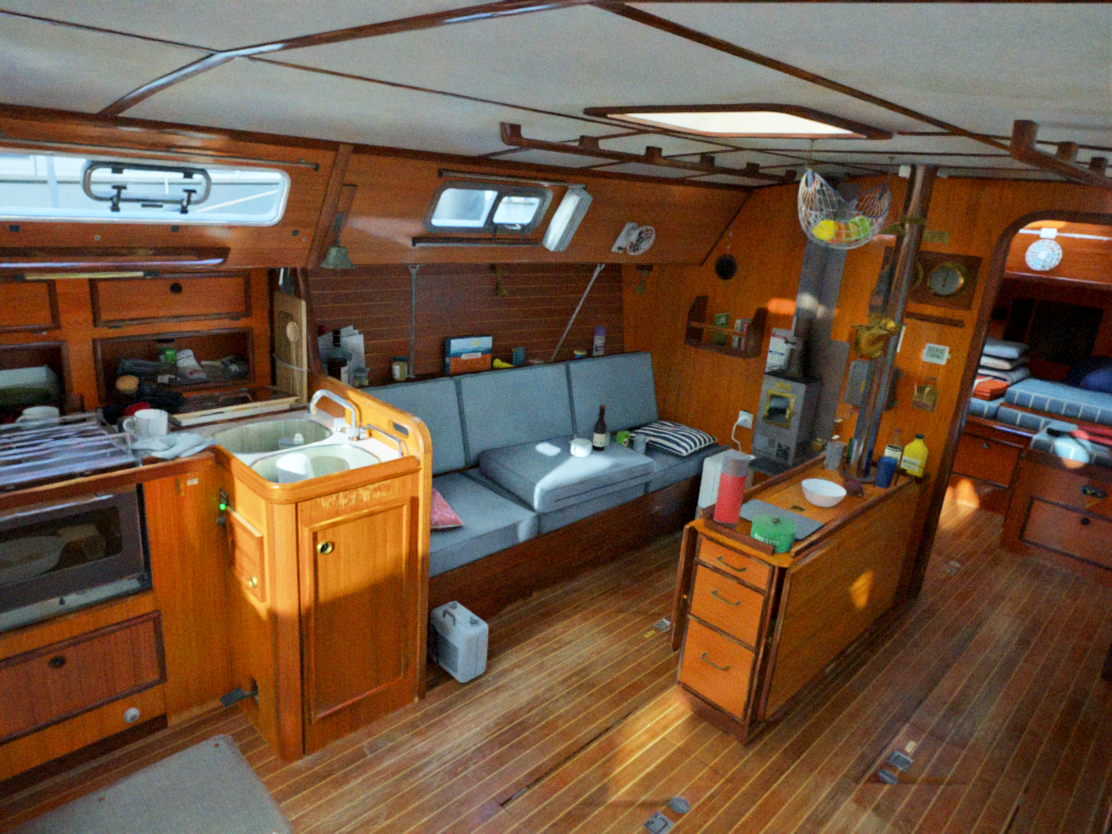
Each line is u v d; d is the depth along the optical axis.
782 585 2.335
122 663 2.151
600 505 3.356
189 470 2.087
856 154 2.413
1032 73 0.754
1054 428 4.083
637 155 2.446
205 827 1.982
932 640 3.149
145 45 1.255
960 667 2.975
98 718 2.156
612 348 4.472
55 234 2.034
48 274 2.115
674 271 4.177
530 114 1.906
